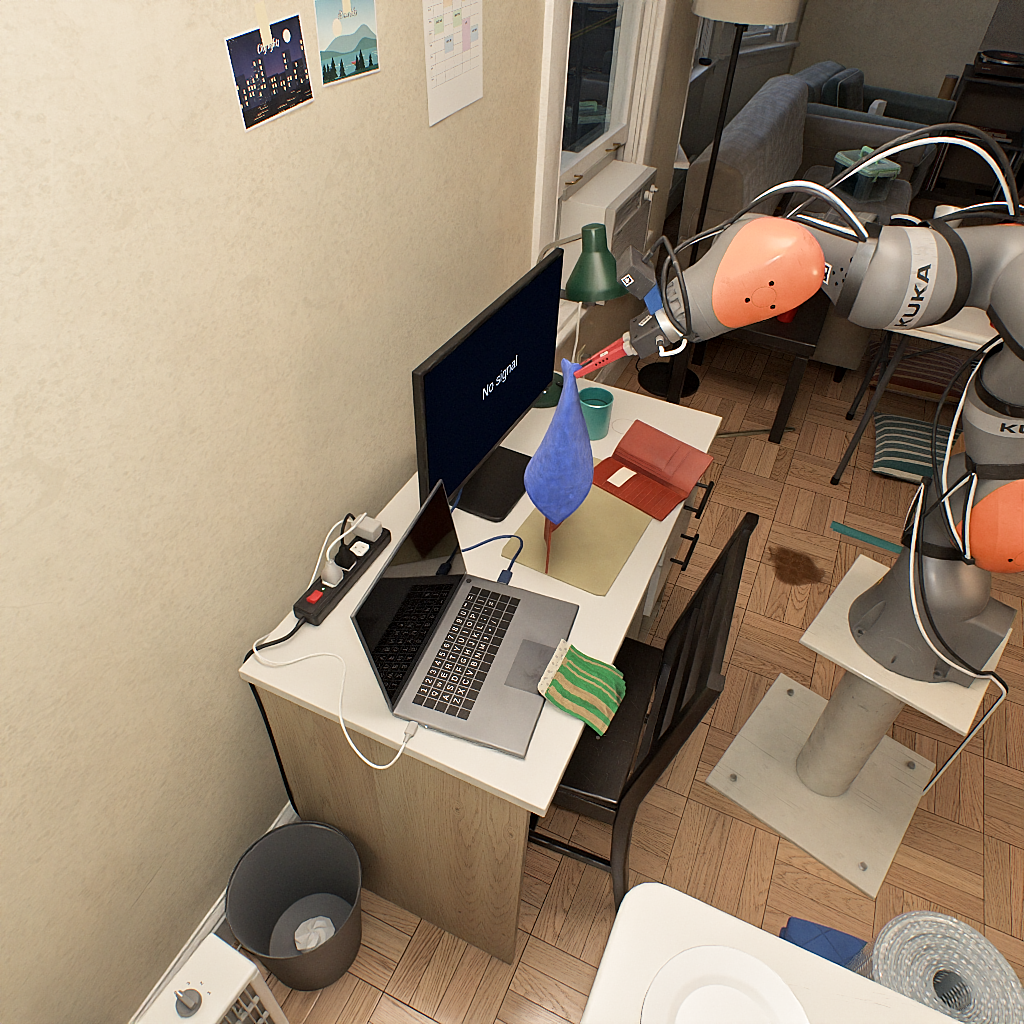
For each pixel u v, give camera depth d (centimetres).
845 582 167.1
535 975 159.3
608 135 238.9
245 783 148.3
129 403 93.3
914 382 325.4
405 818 135.5
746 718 207.6
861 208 379.2
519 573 143.0
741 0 225.4
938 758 201.0
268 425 119.8
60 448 86.3
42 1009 113.8
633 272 103.3
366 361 140.6
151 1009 107.5
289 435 125.8
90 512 93.0
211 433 108.4
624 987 92.8
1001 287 103.6
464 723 117.4
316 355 125.7
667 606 236.3
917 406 326.1
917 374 328.2
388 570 112.8
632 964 94.7
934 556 140.0
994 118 503.7
